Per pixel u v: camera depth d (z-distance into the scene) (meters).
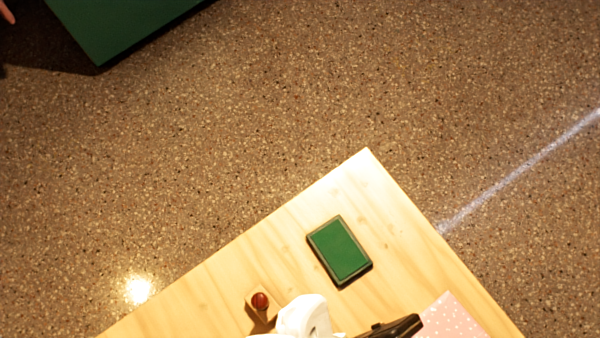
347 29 2.123
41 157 2.027
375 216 0.941
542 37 2.064
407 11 2.133
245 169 1.966
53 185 1.990
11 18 1.722
